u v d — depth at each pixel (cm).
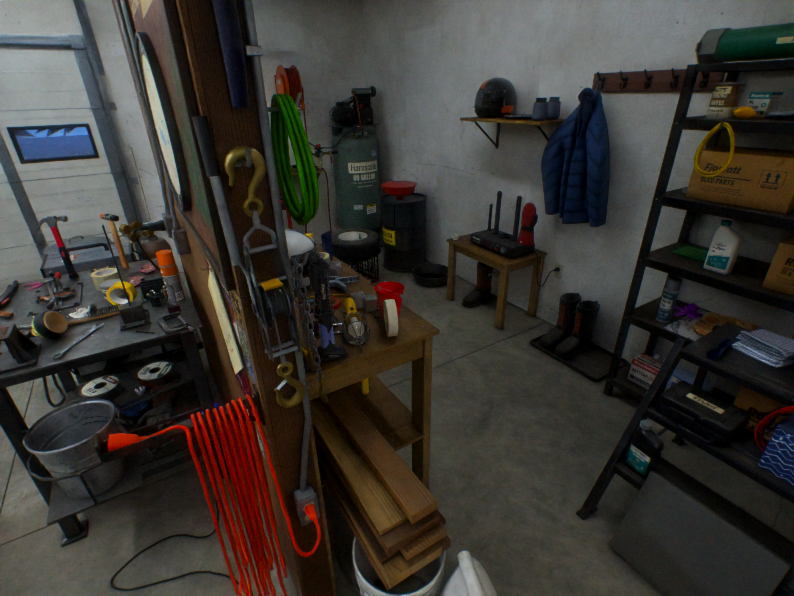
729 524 143.6
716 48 176.0
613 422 234.2
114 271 204.7
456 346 306.7
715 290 228.5
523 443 221.7
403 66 410.9
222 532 180.1
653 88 227.5
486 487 197.7
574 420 236.2
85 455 137.7
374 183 460.4
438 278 391.1
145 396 231.1
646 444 164.8
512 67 303.5
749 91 195.4
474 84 338.5
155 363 249.8
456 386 265.4
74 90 344.6
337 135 444.8
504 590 157.0
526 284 345.6
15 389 271.9
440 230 427.5
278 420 109.4
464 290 391.9
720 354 159.1
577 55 260.5
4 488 202.8
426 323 157.9
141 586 160.2
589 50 253.4
